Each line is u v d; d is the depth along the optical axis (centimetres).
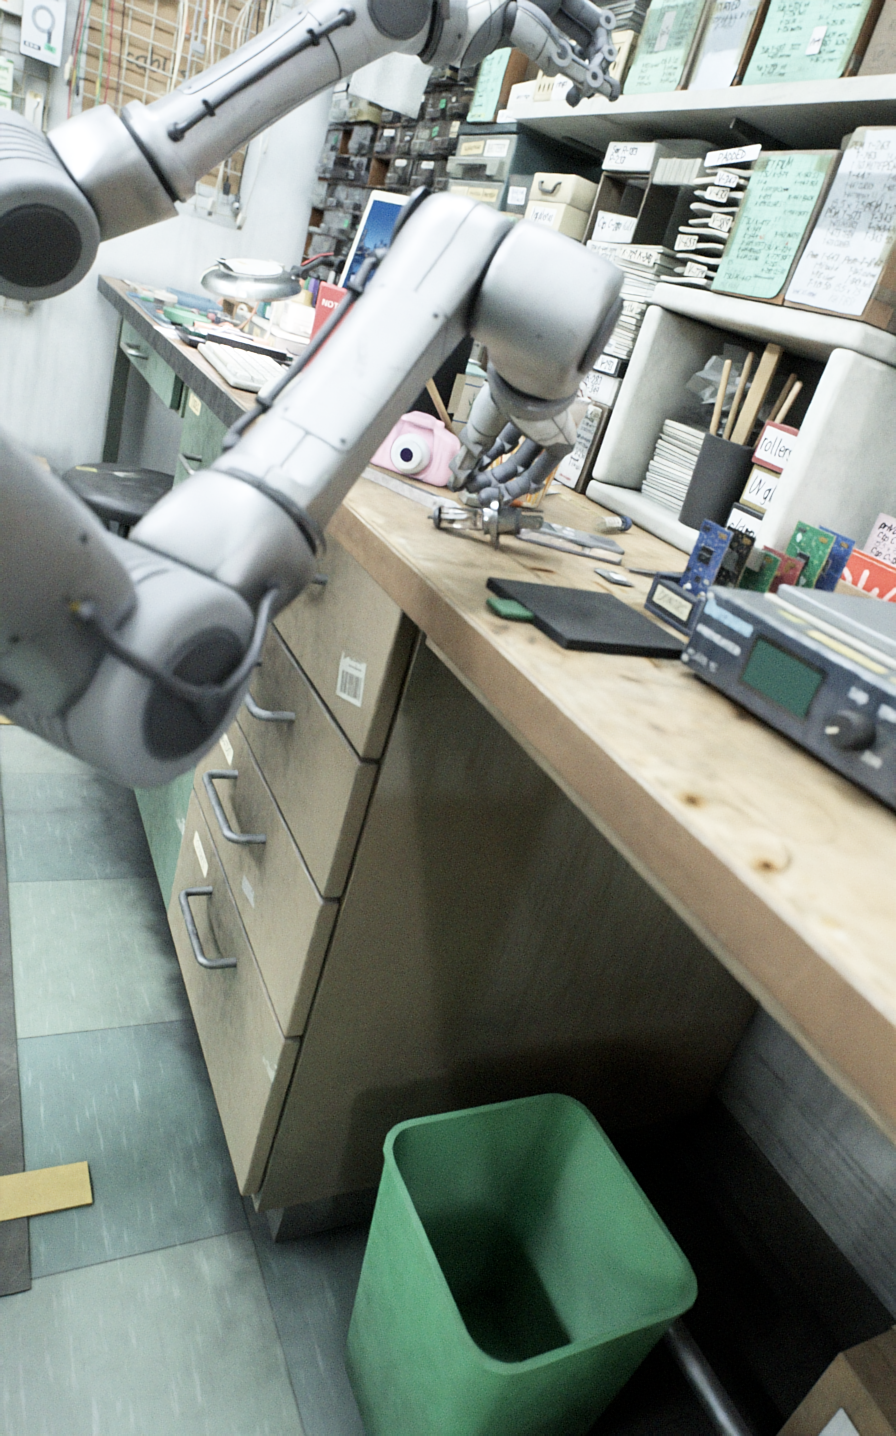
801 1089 112.1
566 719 46.2
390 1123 94.6
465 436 73.3
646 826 40.7
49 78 187.4
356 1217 101.6
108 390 217.1
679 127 107.9
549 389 60.1
